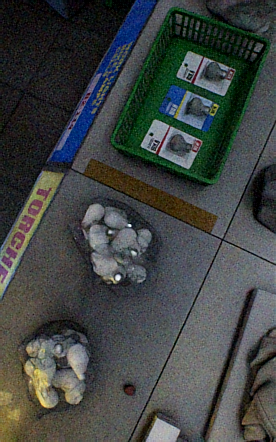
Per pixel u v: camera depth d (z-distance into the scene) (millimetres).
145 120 1015
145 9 1120
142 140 1007
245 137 1000
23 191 2456
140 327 937
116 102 1029
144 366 923
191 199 981
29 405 919
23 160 2488
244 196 976
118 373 923
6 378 931
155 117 1015
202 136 1002
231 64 1030
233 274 948
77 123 1110
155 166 987
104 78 1111
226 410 862
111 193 991
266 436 816
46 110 2535
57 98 2545
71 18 2634
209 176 978
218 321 932
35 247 978
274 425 782
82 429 906
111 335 937
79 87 2550
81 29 2617
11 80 2579
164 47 1049
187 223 980
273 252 952
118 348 932
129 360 927
